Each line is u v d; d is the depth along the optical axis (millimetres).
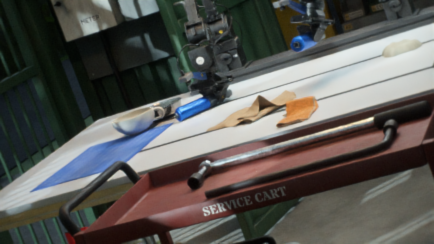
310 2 3301
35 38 5836
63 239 5613
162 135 3406
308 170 2464
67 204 2514
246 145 2760
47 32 6045
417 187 5100
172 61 5927
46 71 5870
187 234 5692
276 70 3857
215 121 3322
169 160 2992
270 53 5628
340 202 5296
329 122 2684
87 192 2606
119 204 2655
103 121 4139
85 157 3489
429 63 3041
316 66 3658
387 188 5250
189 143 3128
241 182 2512
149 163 3049
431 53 3173
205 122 3365
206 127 3278
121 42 5953
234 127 3126
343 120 2673
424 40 3421
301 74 3607
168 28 4889
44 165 3633
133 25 5908
